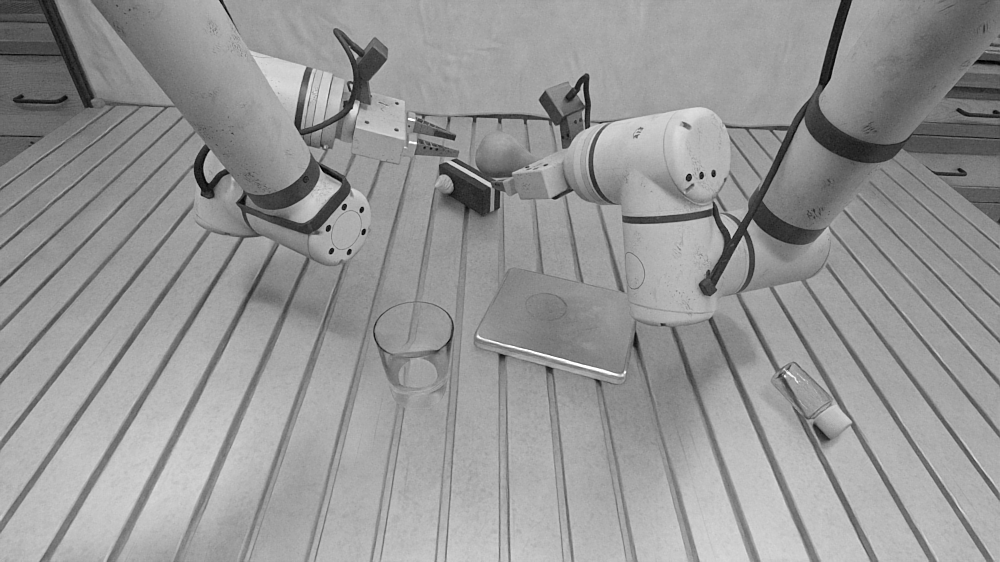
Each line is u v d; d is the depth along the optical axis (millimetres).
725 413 647
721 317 778
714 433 625
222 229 705
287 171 583
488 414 630
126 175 1006
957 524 549
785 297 820
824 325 775
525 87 1269
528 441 604
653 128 571
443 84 1233
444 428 612
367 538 513
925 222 1012
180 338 708
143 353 675
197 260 822
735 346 734
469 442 600
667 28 1184
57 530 503
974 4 386
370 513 532
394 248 869
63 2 1133
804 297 822
